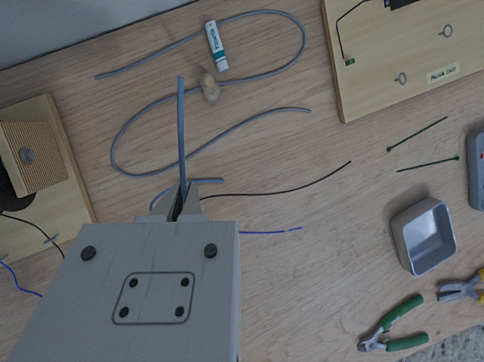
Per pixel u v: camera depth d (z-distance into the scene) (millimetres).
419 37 349
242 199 369
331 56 346
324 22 342
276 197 375
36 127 289
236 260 116
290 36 344
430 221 406
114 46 322
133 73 329
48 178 288
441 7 347
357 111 355
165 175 352
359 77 348
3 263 321
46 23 263
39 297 357
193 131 348
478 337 1421
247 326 400
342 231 395
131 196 351
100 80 326
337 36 337
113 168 343
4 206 249
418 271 393
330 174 377
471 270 432
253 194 369
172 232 125
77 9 259
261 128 357
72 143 333
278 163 368
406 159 389
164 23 324
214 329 95
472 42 359
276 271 392
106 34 319
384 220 400
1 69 319
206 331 94
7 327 359
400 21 343
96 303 102
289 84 353
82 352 90
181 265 113
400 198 397
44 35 282
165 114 341
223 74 341
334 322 417
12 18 236
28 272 351
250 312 397
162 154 348
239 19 334
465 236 421
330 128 369
